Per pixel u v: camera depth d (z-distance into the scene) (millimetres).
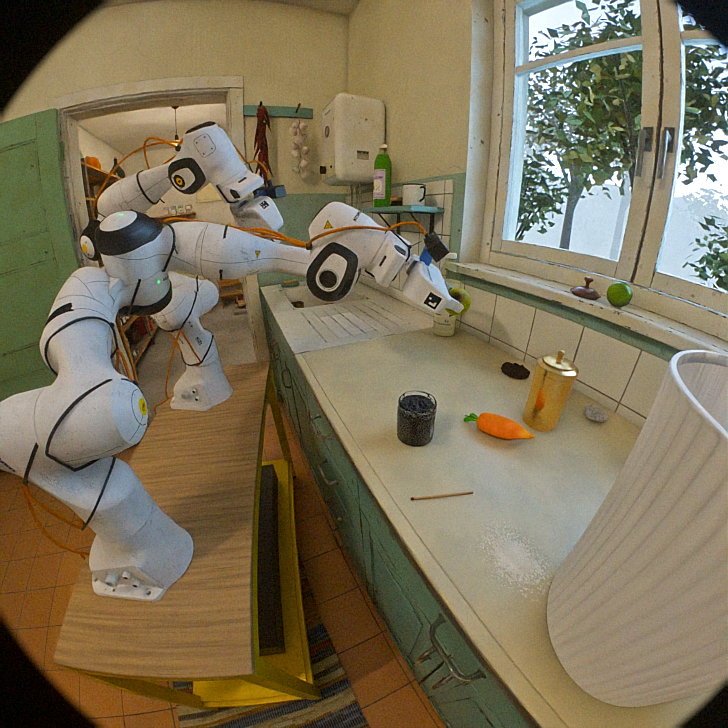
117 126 1940
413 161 1049
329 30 1131
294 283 1641
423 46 784
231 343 3041
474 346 906
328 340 926
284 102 1256
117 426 267
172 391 923
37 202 786
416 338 952
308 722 545
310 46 1144
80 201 1025
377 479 441
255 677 297
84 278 336
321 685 655
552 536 340
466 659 304
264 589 746
